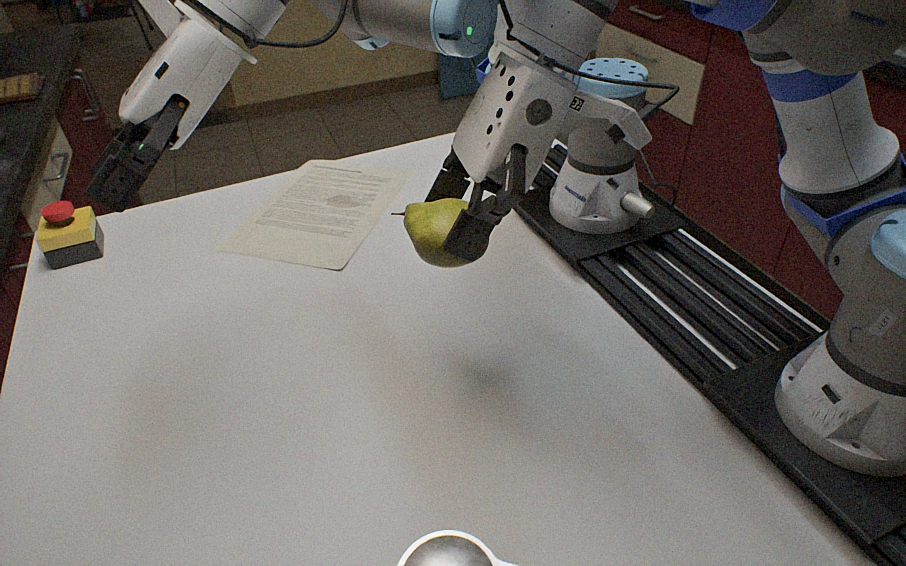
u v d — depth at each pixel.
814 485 0.500
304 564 0.503
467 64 3.417
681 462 0.564
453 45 0.472
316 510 0.542
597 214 0.802
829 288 1.710
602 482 0.551
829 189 0.501
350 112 3.417
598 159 0.757
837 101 0.463
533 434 0.596
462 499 0.544
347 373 0.673
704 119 1.995
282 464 0.582
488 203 0.459
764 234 1.883
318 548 0.514
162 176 2.900
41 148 1.278
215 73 0.468
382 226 0.908
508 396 0.636
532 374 0.659
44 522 0.545
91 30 5.074
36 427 0.632
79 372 0.693
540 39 0.446
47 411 0.649
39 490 0.572
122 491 0.567
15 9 5.814
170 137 0.489
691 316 0.703
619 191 0.779
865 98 0.472
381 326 0.732
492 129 0.463
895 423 0.479
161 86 0.454
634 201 0.770
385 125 3.253
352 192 0.993
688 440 0.583
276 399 0.647
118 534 0.532
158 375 0.684
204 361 0.698
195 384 0.670
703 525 0.514
